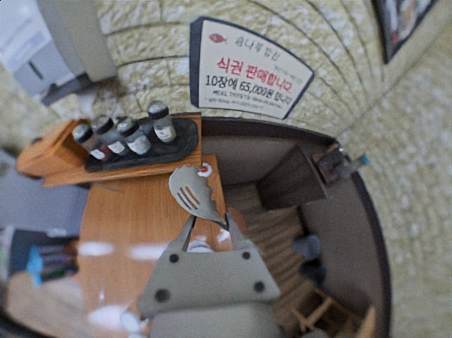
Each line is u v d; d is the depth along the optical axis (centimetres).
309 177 49.0
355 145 47.0
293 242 90.8
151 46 7.9
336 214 64.1
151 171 14.5
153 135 18.0
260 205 110.1
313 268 61.7
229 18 7.3
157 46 8.4
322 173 42.7
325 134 53.6
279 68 17.7
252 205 108.1
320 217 81.4
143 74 11.8
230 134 36.6
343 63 12.9
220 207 32.9
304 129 43.4
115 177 11.9
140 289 11.6
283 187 72.4
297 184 58.4
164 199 29.1
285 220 106.1
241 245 7.3
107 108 12.7
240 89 22.6
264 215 104.8
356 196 47.7
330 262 58.0
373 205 33.2
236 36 10.5
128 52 6.6
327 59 13.7
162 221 25.5
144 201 26.5
